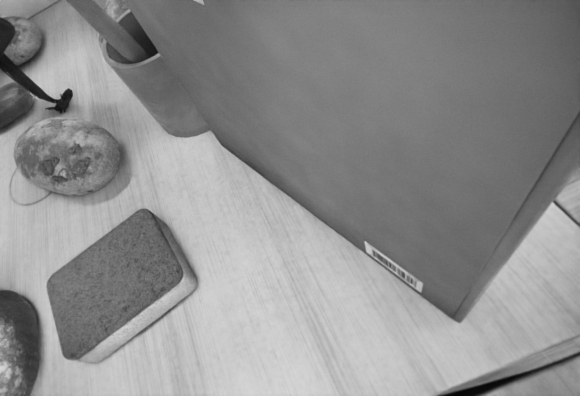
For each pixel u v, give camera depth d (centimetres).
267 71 14.3
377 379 21.1
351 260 24.8
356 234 22.4
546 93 6.5
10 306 29.1
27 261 34.9
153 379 25.4
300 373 22.6
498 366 19.6
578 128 6.6
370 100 10.6
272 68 13.7
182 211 31.6
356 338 22.5
